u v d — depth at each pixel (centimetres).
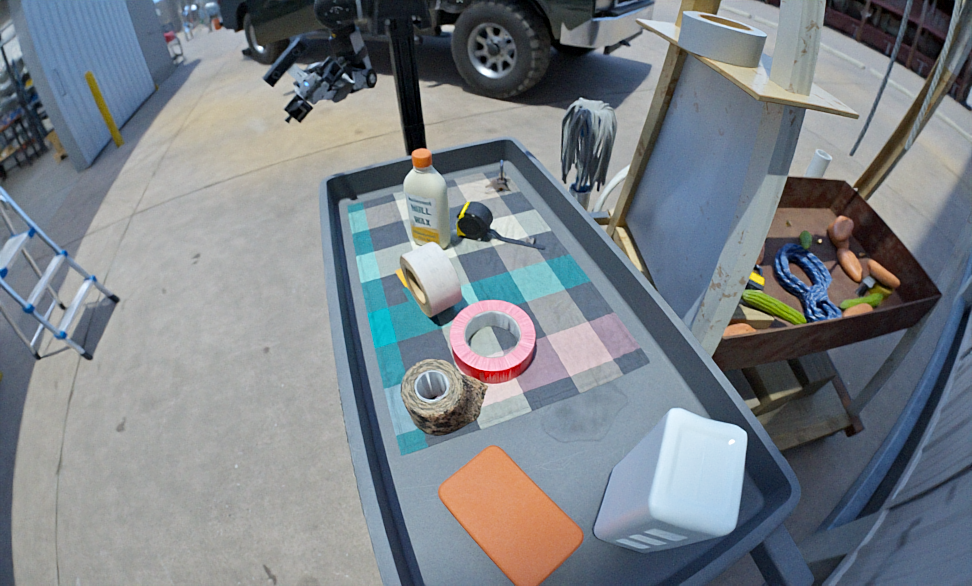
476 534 33.8
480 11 268.5
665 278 76.8
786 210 106.2
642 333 56.3
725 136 52.0
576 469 42.7
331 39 83.6
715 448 24.6
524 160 83.5
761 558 29.7
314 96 71.3
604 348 54.7
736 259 50.1
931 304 63.2
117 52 360.9
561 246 70.2
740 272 51.3
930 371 105.9
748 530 30.9
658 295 53.2
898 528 43.0
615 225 101.0
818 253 91.7
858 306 71.8
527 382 51.3
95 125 313.7
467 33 288.9
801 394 100.1
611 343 55.2
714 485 22.7
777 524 29.8
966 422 46.1
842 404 98.8
